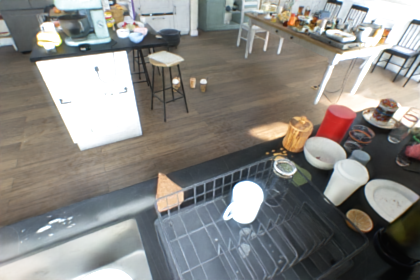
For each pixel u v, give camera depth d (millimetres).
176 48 4363
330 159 850
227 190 735
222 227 632
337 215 681
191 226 630
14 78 3174
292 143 868
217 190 734
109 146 2190
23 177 1854
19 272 601
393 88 3500
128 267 773
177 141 2292
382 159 882
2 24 3978
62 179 1859
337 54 2513
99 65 1727
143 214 655
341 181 633
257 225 641
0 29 4007
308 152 796
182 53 4190
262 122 2614
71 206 663
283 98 3070
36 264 613
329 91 3302
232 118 2647
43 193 1746
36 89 2963
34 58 1492
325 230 626
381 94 3318
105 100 1834
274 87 3307
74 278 735
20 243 573
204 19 5236
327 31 2613
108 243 705
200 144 2273
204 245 591
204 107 2800
